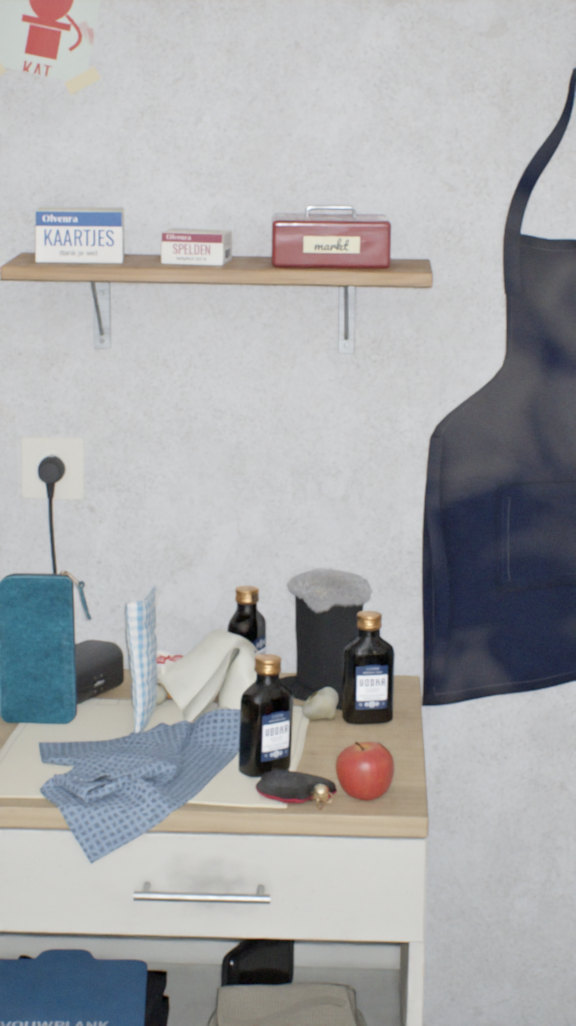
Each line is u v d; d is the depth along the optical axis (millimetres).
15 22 3067
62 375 3163
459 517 3162
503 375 3116
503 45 3051
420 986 2702
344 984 3231
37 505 3201
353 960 3286
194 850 2657
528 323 3107
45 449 3183
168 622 3228
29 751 2852
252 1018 2950
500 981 3319
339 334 3133
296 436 3168
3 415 3177
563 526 3167
